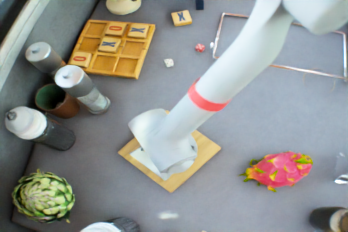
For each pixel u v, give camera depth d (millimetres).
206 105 375
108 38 695
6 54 499
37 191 491
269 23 270
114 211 595
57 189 509
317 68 661
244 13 722
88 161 632
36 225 594
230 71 324
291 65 668
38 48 515
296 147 609
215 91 354
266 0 255
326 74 621
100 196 606
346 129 611
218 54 689
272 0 249
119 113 661
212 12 729
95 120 660
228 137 627
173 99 662
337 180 545
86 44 714
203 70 679
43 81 644
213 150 605
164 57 696
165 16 735
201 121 415
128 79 685
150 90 672
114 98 673
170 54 698
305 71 627
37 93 597
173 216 584
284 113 634
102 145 641
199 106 381
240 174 587
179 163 478
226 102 383
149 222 583
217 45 697
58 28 640
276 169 525
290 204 573
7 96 534
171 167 480
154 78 681
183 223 578
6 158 570
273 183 536
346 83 634
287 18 276
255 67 310
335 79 650
